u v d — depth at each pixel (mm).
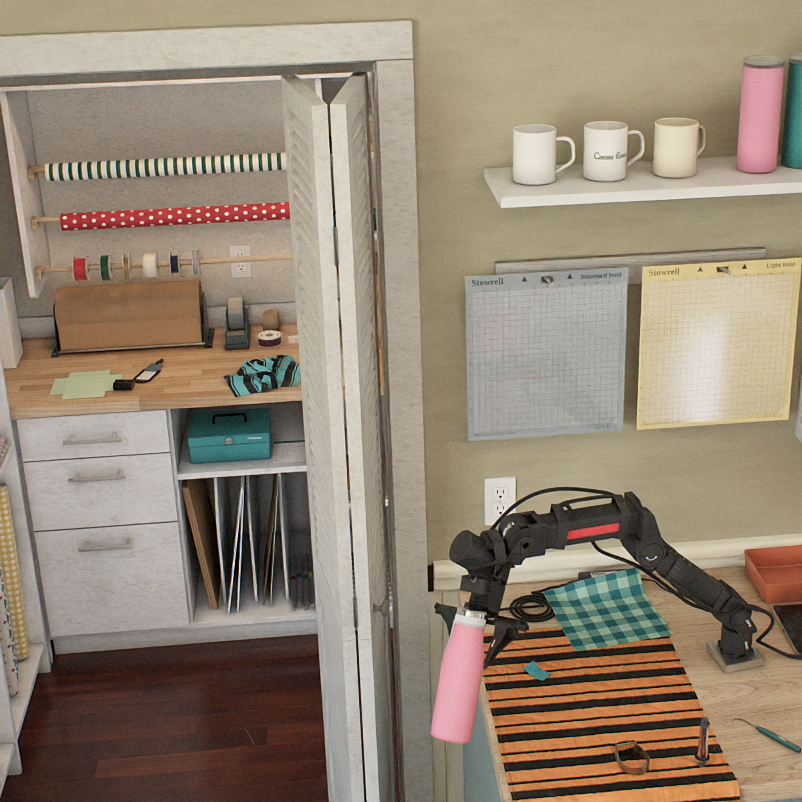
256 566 4266
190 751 3714
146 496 3919
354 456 2434
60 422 3801
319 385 2510
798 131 2416
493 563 2187
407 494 2739
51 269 3984
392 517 2773
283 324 4353
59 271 3990
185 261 4020
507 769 2272
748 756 2290
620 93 2482
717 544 2862
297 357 4077
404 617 2852
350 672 2612
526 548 2279
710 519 2858
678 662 2549
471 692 2175
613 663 2551
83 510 3914
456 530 2802
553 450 2754
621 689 2474
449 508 2780
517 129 2394
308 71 2428
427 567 2835
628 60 2460
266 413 4100
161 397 3813
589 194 2320
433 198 2521
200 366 4027
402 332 2601
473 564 2268
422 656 2895
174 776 3616
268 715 3856
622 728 2367
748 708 2414
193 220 4007
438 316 2613
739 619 2473
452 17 2396
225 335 4127
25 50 2322
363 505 2472
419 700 2938
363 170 2480
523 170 2367
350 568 2525
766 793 2231
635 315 2657
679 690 2467
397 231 2521
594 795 2201
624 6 2421
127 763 3672
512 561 2281
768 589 2716
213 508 4590
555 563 2827
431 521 2787
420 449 2702
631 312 2654
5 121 3760
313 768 3633
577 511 2337
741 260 2617
